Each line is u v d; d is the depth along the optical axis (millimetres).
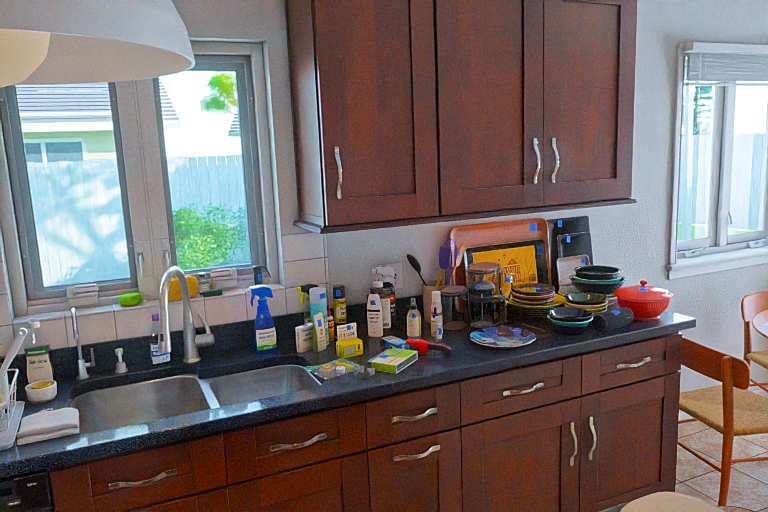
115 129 2280
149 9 265
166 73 360
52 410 1925
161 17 272
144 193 2325
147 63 367
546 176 2593
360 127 2232
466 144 2424
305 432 1969
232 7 2292
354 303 2672
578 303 2599
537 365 2325
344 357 2293
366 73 2212
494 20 2395
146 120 2291
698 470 3166
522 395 2315
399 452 2126
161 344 2052
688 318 2616
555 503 2477
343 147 2206
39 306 2235
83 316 2228
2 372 1840
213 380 2235
